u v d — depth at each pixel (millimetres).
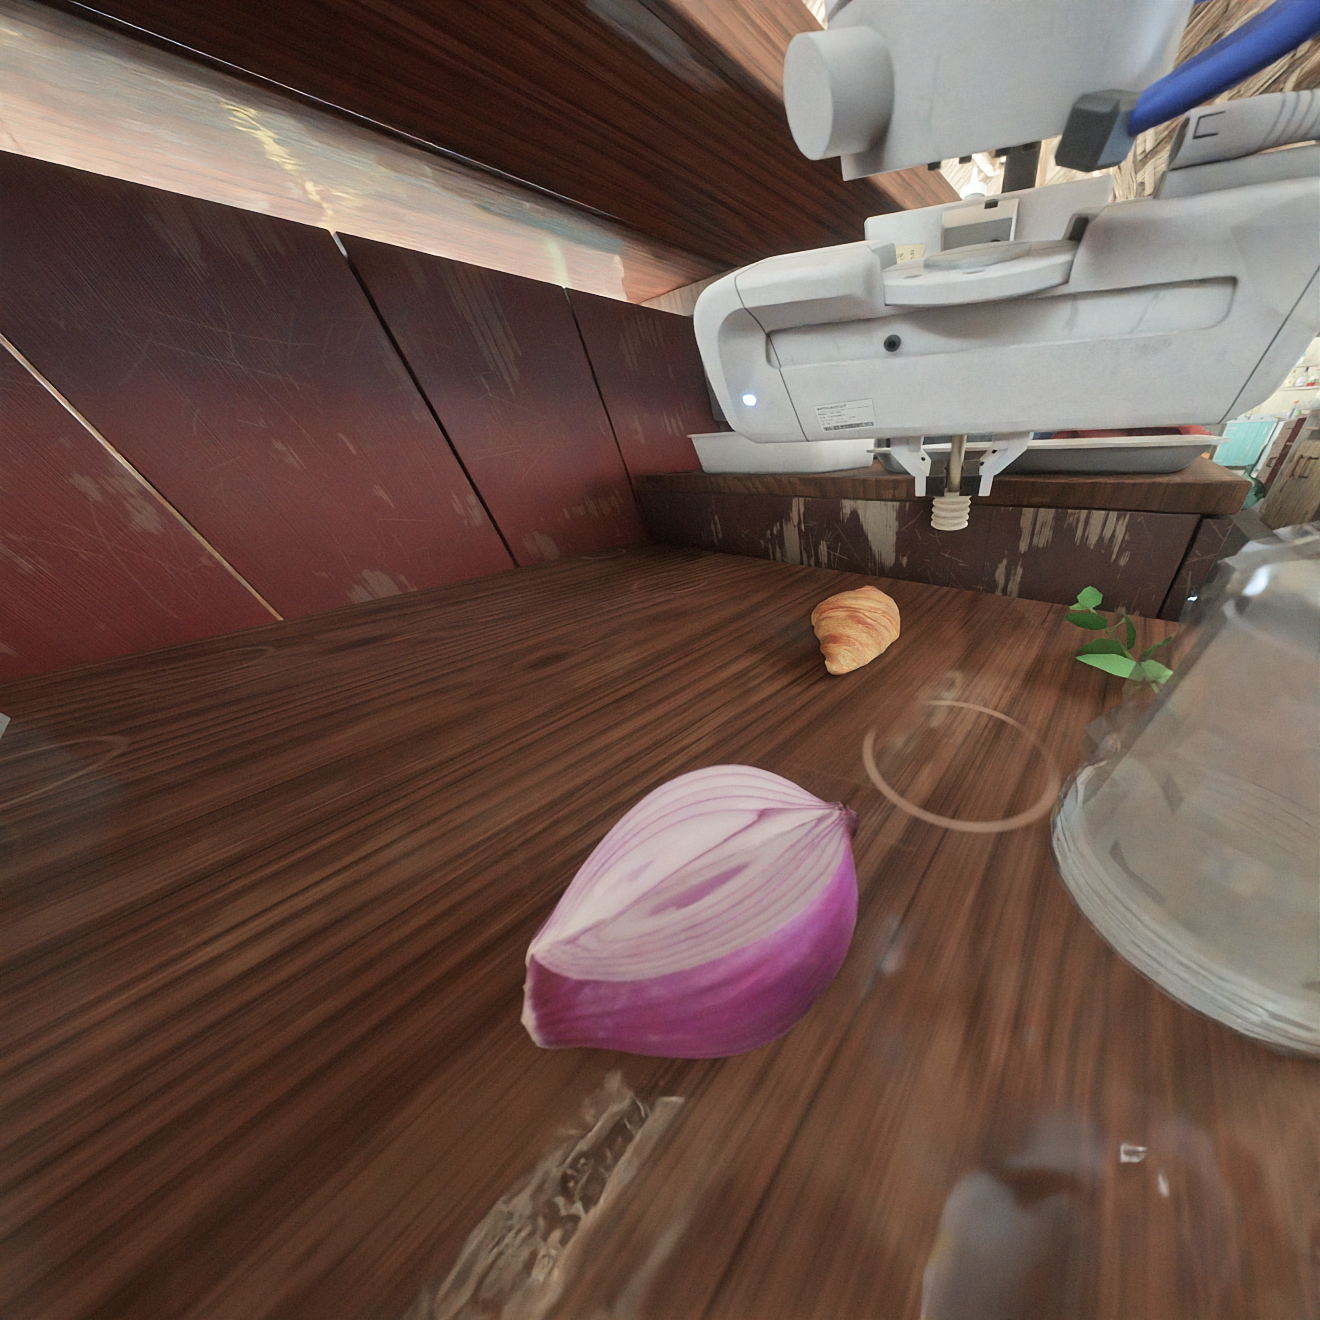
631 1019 76
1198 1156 82
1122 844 144
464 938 124
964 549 394
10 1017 111
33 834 167
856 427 173
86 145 308
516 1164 84
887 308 131
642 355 603
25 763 209
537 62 217
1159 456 308
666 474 601
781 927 82
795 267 121
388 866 148
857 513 440
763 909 88
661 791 115
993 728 204
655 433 651
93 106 275
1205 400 139
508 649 309
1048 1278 71
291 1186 83
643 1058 98
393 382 415
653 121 259
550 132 264
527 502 536
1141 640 282
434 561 478
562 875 142
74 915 136
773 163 302
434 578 482
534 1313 70
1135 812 156
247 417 353
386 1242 76
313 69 215
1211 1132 84
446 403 450
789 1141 86
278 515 380
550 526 565
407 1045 102
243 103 278
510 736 213
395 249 393
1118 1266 71
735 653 289
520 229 448
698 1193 80
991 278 111
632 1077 95
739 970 77
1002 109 82
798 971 82
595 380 566
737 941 80
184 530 344
